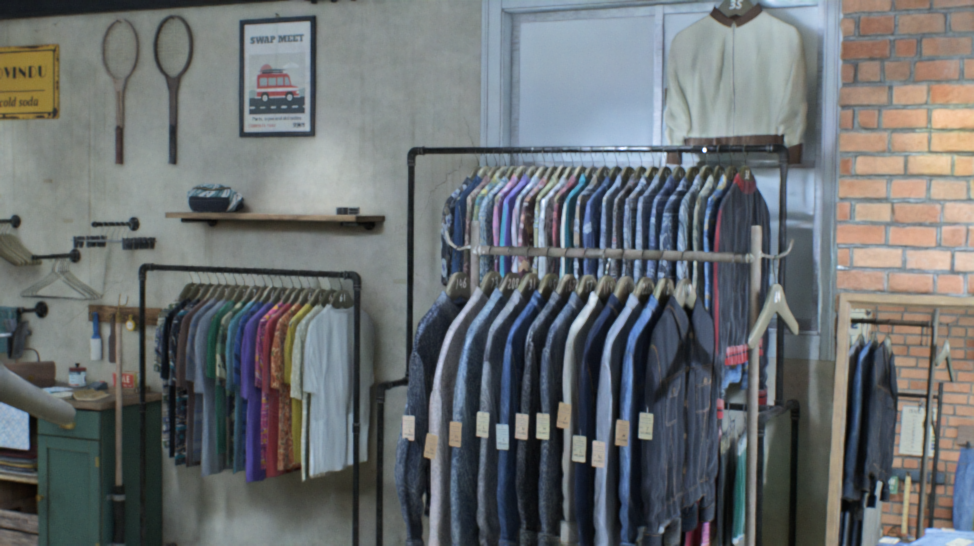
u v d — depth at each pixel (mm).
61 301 6853
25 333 1982
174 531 6582
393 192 5959
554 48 5675
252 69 6262
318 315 5581
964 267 4681
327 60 6087
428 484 3896
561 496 3745
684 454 3772
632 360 3553
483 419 3720
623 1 5445
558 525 4170
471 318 3882
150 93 6546
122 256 6663
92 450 6236
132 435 6407
